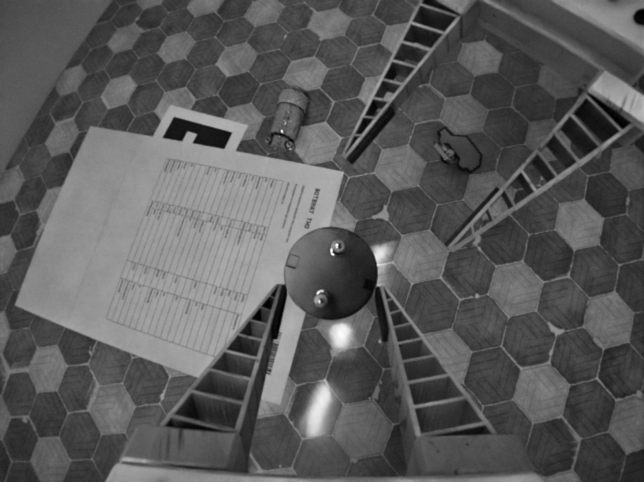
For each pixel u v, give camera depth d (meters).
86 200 0.340
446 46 0.154
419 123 0.324
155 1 0.409
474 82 0.330
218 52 0.373
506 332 0.269
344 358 0.277
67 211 0.339
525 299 0.274
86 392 0.289
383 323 0.136
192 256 0.312
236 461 0.078
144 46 0.389
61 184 0.350
